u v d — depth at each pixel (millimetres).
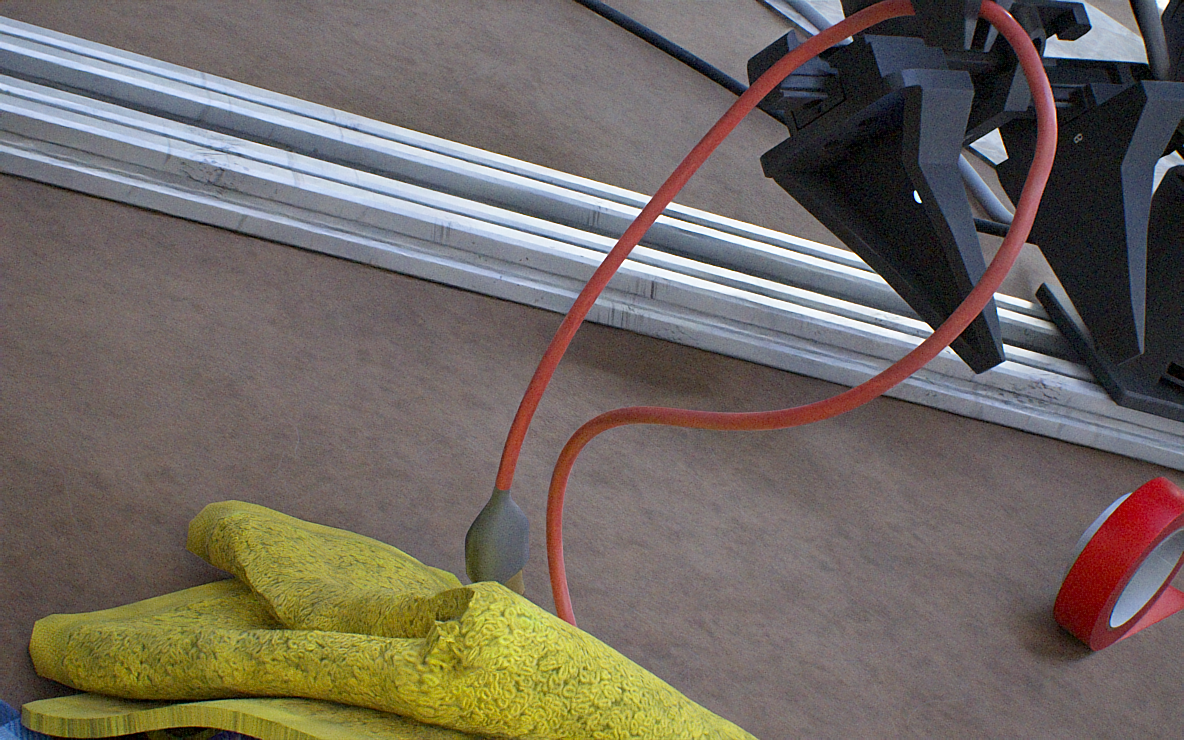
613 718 468
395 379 707
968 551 762
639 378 770
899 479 784
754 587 691
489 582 466
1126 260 773
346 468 656
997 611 737
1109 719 710
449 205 768
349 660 472
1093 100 788
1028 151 808
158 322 680
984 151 1083
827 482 762
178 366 665
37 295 666
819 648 677
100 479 606
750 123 1001
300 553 558
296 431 661
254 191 735
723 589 683
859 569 724
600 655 470
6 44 736
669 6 1082
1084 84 808
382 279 755
